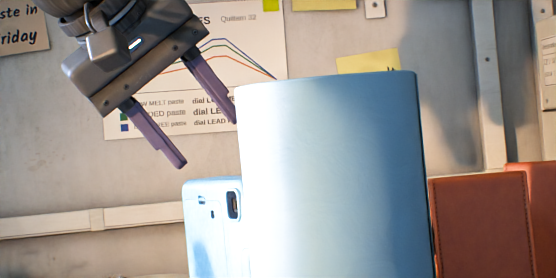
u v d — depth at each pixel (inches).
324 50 48.51
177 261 48.12
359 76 25.21
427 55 48.85
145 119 35.22
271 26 48.27
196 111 48.06
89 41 31.12
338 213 25.12
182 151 48.09
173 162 36.02
